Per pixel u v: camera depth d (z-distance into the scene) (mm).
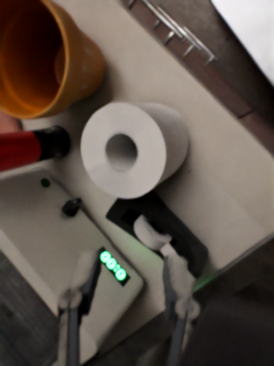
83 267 171
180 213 473
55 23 422
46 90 468
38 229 438
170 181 467
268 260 434
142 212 440
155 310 532
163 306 524
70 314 142
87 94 452
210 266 473
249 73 1204
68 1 467
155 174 365
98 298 425
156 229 446
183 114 437
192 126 436
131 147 452
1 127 539
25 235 417
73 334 133
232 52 1211
